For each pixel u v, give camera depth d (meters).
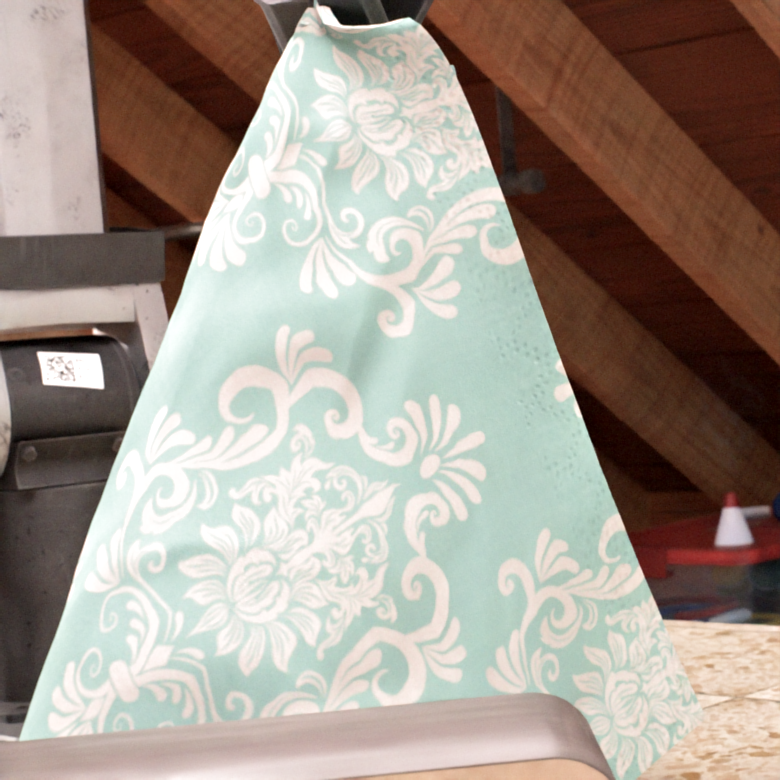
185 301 0.437
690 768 0.712
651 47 2.905
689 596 3.428
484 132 3.267
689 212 3.063
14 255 0.789
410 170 0.454
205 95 3.466
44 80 0.807
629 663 0.473
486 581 0.449
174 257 4.040
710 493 3.868
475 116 3.231
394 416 0.442
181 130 3.493
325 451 0.430
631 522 4.358
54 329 0.844
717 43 2.836
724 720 0.791
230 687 0.409
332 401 0.434
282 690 0.413
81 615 0.420
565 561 0.465
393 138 0.454
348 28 0.449
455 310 0.456
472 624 0.444
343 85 0.453
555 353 0.469
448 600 0.441
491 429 0.457
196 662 0.409
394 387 0.444
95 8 3.325
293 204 0.442
